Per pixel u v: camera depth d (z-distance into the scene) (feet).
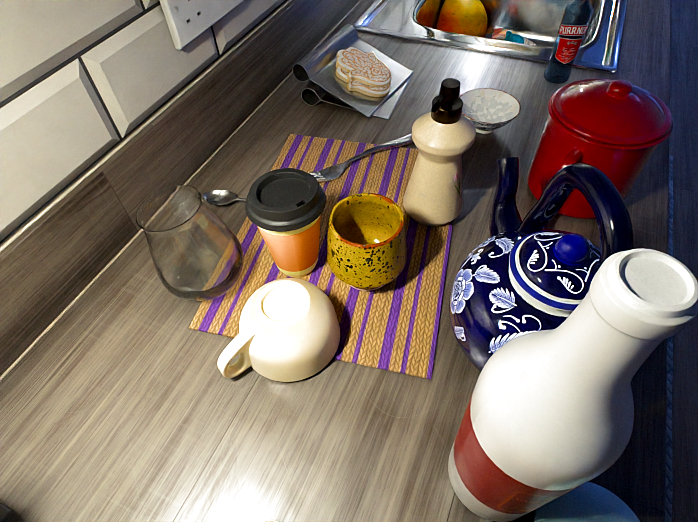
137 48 1.660
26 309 1.521
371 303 1.629
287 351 1.355
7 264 1.414
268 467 1.305
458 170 1.671
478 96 2.259
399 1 3.227
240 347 1.363
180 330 1.600
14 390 1.483
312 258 1.646
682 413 4.282
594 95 1.621
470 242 1.800
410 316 1.589
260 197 1.481
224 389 1.457
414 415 1.382
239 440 1.355
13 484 1.303
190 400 1.439
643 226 1.817
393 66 2.561
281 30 2.428
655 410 1.363
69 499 1.272
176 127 1.918
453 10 3.458
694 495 3.854
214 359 1.525
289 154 2.173
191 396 1.447
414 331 1.551
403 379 1.455
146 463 1.325
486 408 0.829
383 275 1.530
